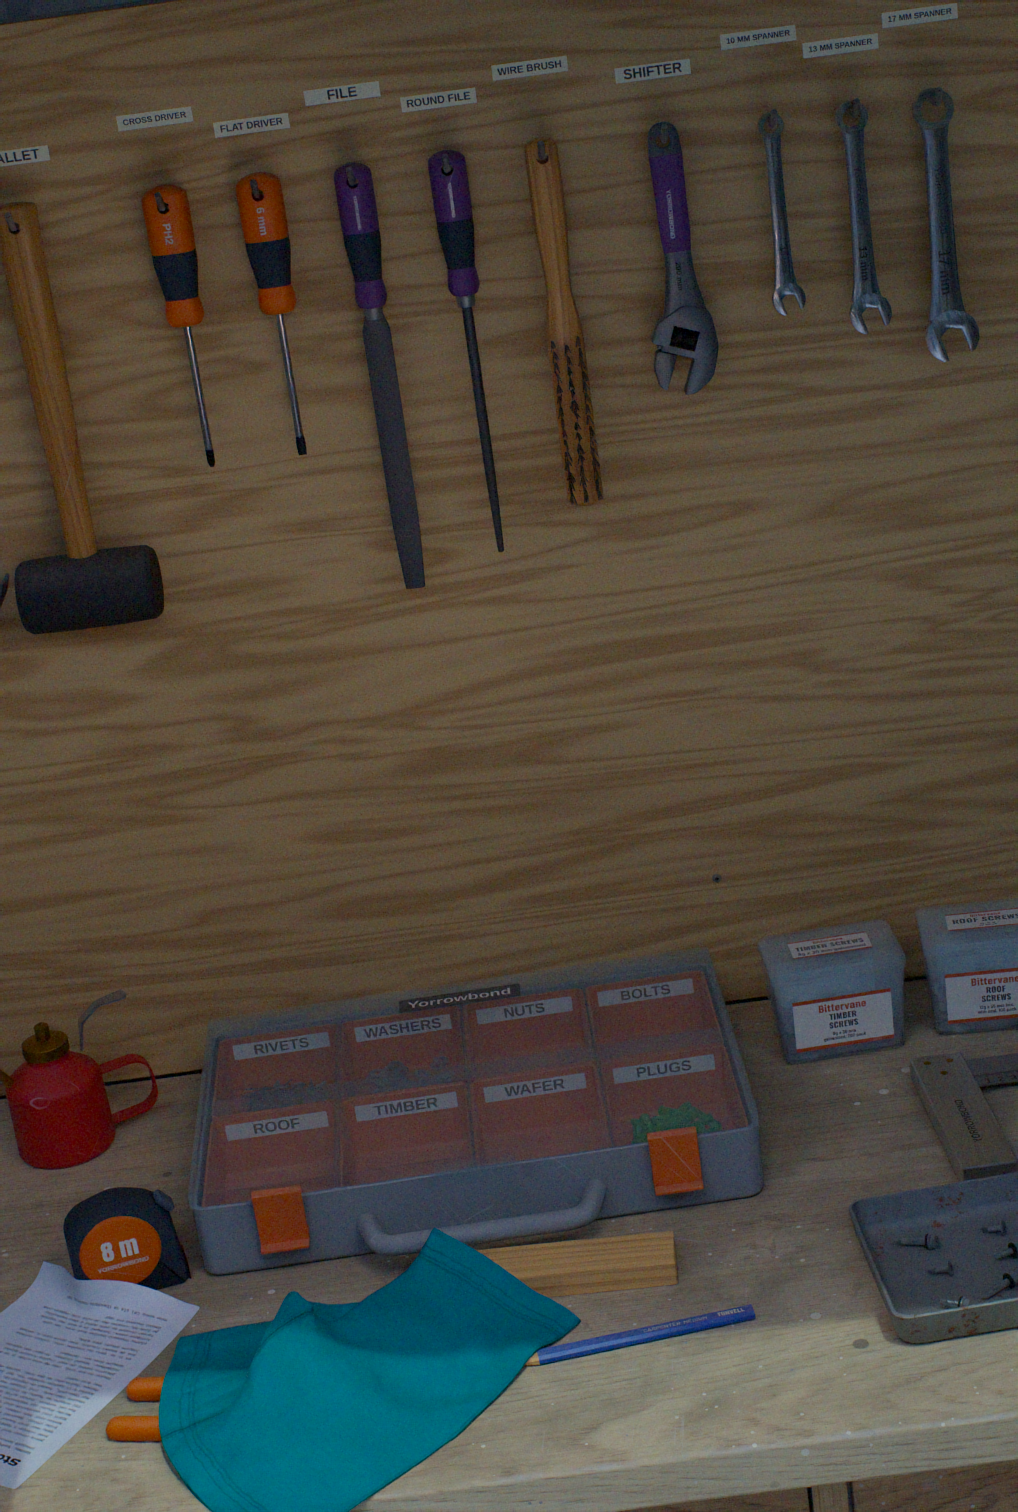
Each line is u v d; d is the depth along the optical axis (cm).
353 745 202.3
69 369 190.0
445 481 194.3
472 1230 177.8
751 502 195.9
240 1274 182.8
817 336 191.2
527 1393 165.0
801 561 197.9
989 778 205.4
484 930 208.9
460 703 201.2
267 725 201.3
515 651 199.8
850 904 209.2
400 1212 181.6
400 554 192.2
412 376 191.2
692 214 187.4
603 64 183.1
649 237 187.9
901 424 194.0
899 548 197.8
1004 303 190.8
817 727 203.2
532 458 193.9
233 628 198.2
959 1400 158.6
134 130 183.6
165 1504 159.0
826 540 197.3
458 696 201.0
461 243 183.3
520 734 202.4
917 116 182.0
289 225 186.6
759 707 202.3
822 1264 174.5
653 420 193.2
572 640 199.6
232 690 200.1
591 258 188.3
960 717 203.3
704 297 189.7
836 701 202.4
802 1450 157.0
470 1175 180.9
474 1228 177.8
